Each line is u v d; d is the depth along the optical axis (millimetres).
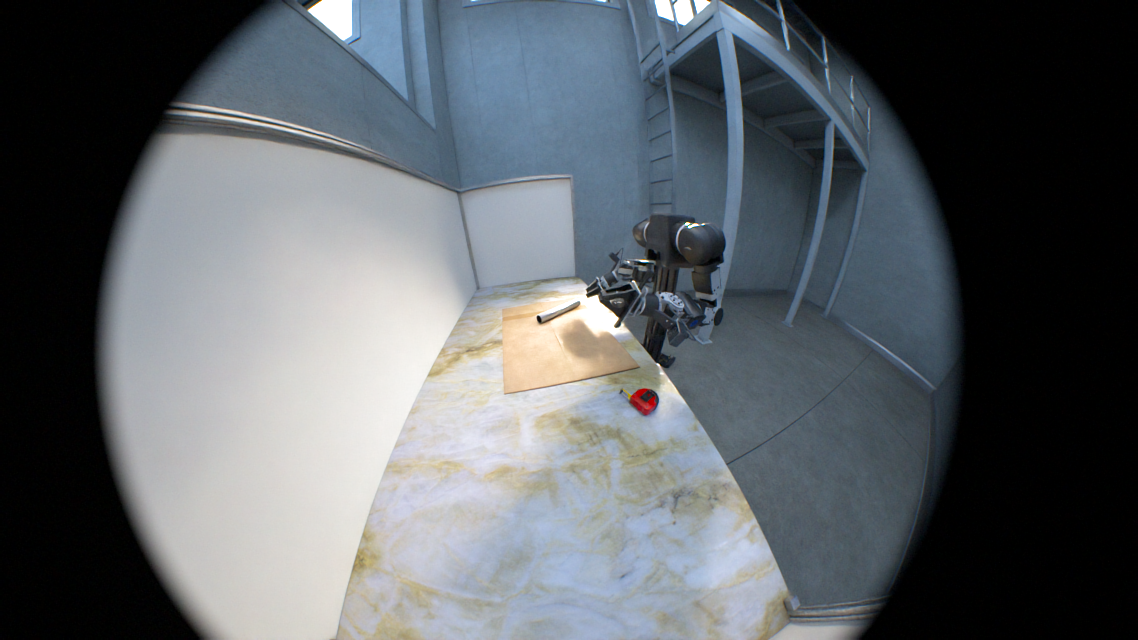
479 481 357
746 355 1581
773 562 108
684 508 250
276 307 177
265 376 155
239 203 84
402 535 258
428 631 128
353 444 305
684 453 336
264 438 136
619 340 708
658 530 235
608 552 226
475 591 191
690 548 193
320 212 236
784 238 2144
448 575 209
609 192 2038
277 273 173
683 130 1461
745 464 802
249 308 132
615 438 403
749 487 686
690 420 396
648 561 199
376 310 433
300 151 148
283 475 148
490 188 1093
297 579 88
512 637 132
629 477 327
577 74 1161
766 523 489
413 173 555
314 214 224
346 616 108
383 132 549
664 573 176
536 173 1898
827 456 521
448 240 944
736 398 1212
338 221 287
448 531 273
